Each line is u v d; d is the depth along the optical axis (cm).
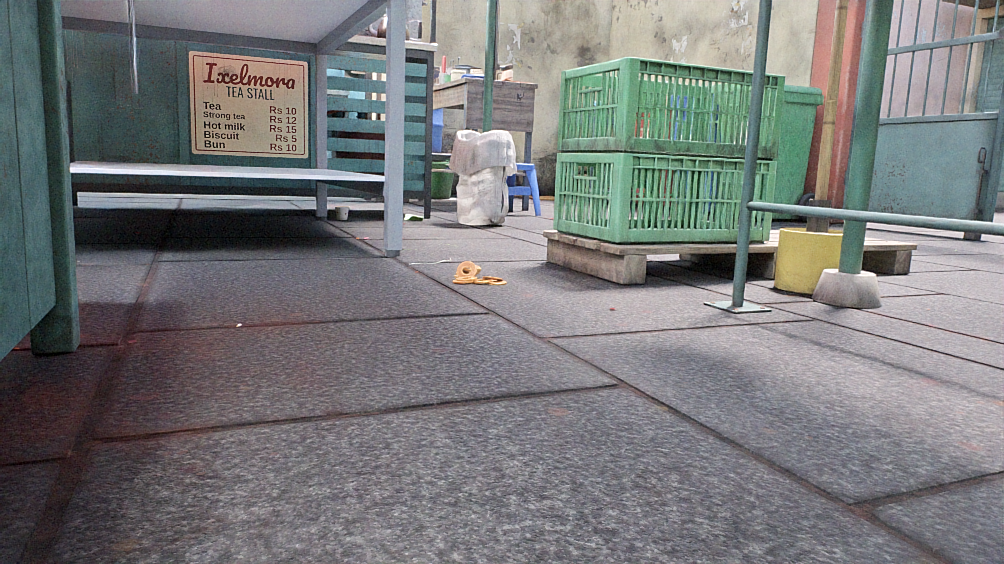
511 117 435.2
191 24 274.2
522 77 648.2
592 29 668.8
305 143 327.0
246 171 212.0
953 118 375.4
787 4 472.8
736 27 518.1
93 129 292.3
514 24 636.7
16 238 75.8
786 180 437.0
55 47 90.7
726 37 528.2
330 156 590.7
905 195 403.5
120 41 291.1
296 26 269.5
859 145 155.7
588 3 662.8
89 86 289.3
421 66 342.9
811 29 454.9
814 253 169.1
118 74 292.7
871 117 153.9
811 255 169.4
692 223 184.7
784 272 175.0
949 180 379.6
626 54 651.8
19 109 78.4
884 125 414.7
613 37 671.4
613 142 175.3
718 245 186.5
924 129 391.9
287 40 301.8
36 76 87.2
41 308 86.2
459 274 171.9
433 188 542.2
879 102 153.6
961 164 373.4
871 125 154.1
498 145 314.9
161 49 297.5
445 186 544.7
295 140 325.0
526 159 445.6
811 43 455.2
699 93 218.7
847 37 429.9
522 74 647.7
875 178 421.2
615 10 667.0
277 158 323.2
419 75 343.2
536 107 658.7
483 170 316.9
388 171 204.8
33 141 84.6
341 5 229.5
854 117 431.8
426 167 351.7
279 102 319.6
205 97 307.1
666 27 595.3
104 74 290.7
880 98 153.6
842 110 434.7
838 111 437.4
